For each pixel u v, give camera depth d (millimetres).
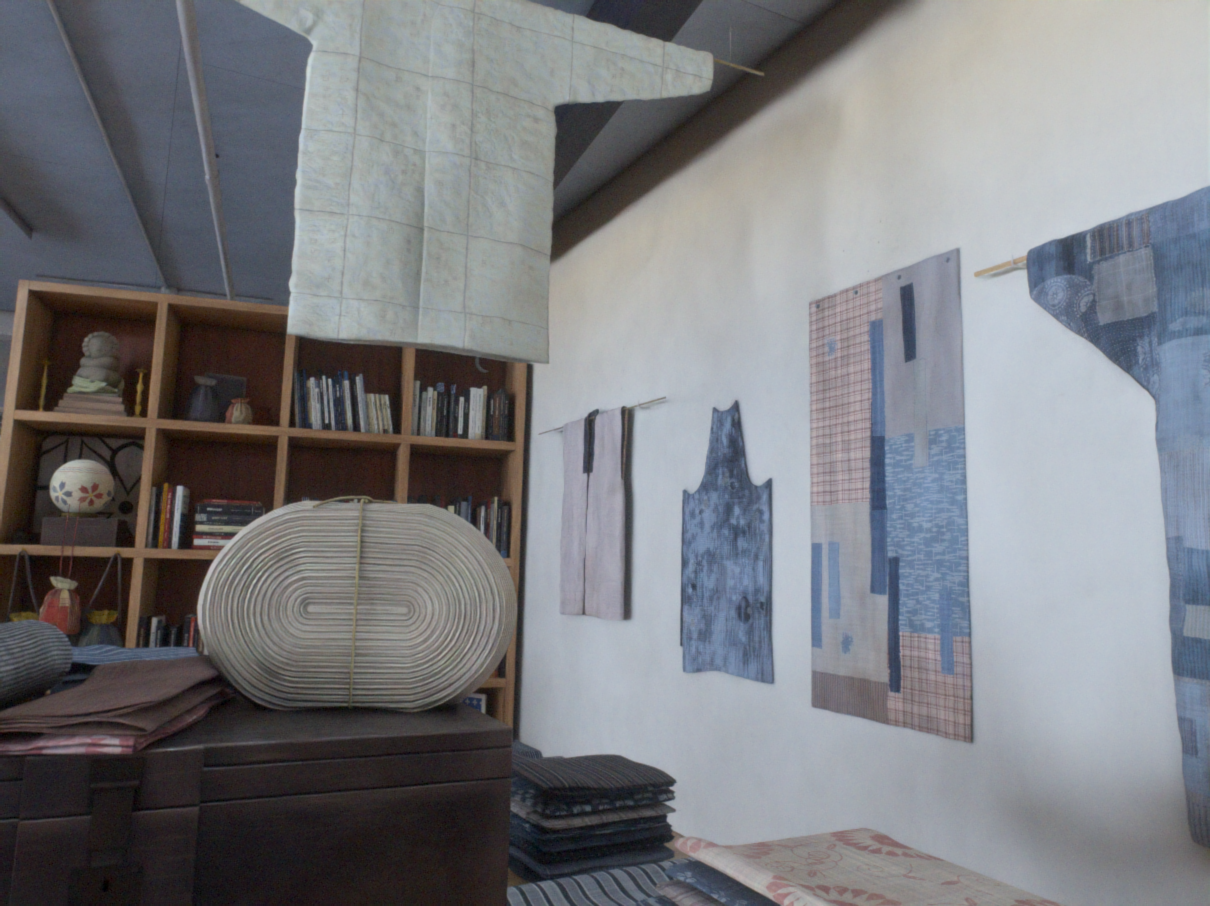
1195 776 1562
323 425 4260
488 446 4451
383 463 4671
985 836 2009
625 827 1103
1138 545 1761
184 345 4458
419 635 912
